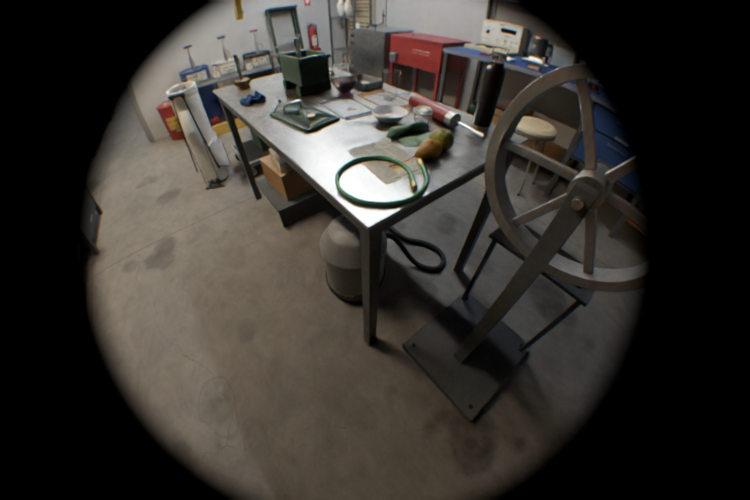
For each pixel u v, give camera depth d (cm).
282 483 85.5
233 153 262.0
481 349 117.7
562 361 114.5
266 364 118.2
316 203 187.7
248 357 120.3
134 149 291.1
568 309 85.1
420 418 102.1
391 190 67.6
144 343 122.6
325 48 371.9
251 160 217.7
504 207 69.5
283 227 182.5
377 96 120.5
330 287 137.7
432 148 73.3
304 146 85.4
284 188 169.5
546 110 222.3
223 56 295.8
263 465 89.7
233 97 129.4
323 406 106.0
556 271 62.4
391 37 263.9
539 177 224.9
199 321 132.9
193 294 144.6
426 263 158.6
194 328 130.0
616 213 191.1
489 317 82.8
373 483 86.2
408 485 85.3
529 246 67.3
